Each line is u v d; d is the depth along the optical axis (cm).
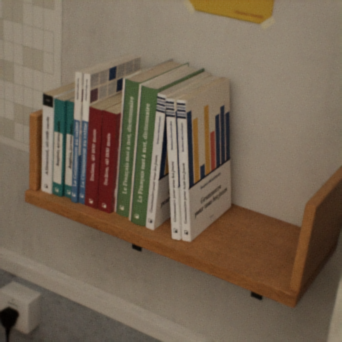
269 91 111.4
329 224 103.7
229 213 118.2
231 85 114.5
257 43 109.8
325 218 100.0
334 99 106.5
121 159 110.0
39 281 152.9
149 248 108.8
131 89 104.4
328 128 108.5
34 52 133.2
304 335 123.7
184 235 108.1
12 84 138.9
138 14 119.1
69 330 155.1
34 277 153.3
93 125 109.4
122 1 119.9
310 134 110.3
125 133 107.8
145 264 137.4
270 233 113.3
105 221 111.8
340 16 102.0
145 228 110.9
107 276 143.8
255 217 117.8
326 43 104.3
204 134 106.9
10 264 154.8
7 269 157.0
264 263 104.8
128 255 138.9
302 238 95.5
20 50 134.8
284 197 116.5
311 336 123.0
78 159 112.8
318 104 108.0
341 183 102.7
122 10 120.5
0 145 146.9
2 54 137.5
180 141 102.6
